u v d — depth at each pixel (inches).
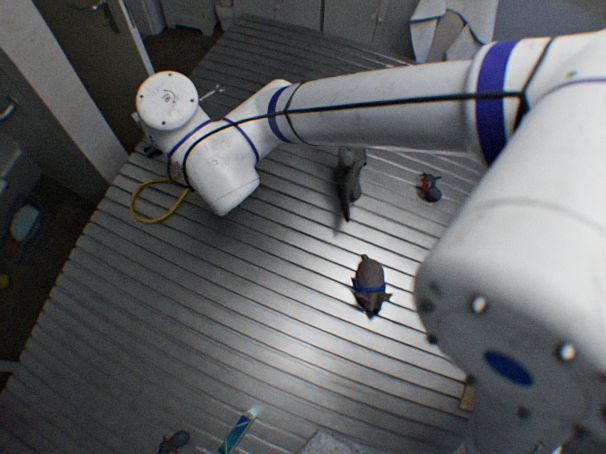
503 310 4.80
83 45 48.37
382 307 34.63
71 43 49.01
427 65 13.83
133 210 38.18
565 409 5.19
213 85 45.52
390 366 32.40
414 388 31.51
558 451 16.56
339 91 17.42
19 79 30.75
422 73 13.50
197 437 29.60
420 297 6.75
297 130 21.19
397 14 67.02
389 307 34.62
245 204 38.84
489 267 4.90
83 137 41.65
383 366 32.41
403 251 36.85
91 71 54.76
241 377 32.00
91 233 37.43
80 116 39.62
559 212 4.76
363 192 39.45
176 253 36.66
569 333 3.96
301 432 30.03
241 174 24.16
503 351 5.62
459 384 31.51
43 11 43.64
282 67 46.72
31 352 32.29
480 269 5.01
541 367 4.95
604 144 5.15
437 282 5.90
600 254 4.14
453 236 6.08
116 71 51.83
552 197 5.00
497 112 10.08
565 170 5.21
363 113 16.01
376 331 33.72
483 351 6.24
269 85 26.08
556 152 5.61
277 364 32.52
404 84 14.01
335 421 30.43
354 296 35.06
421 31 47.54
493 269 4.83
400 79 14.32
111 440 28.91
